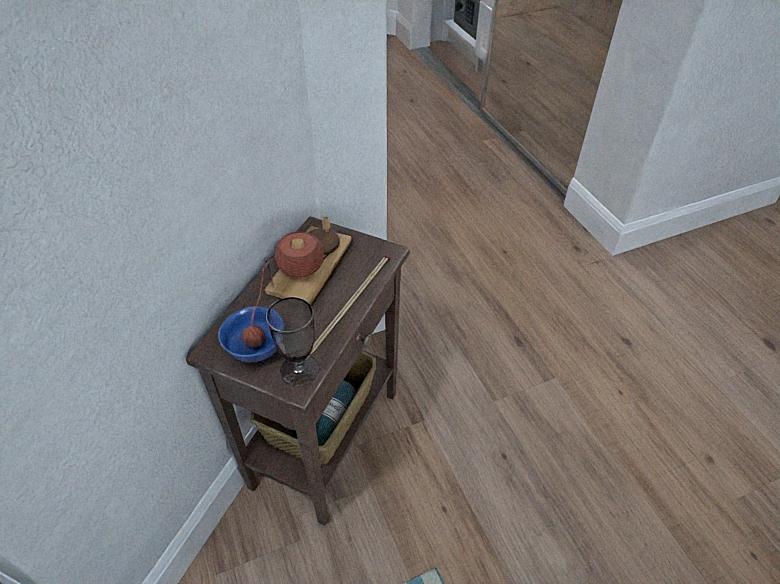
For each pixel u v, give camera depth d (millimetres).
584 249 2351
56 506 1029
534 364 1970
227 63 1075
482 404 1864
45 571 1056
